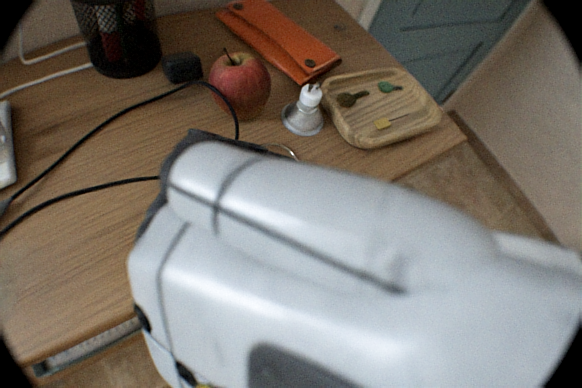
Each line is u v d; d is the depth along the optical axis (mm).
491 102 1405
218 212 51
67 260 201
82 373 768
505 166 1471
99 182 234
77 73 282
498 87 1342
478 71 1283
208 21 362
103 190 232
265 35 345
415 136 340
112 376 786
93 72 287
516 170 1424
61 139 244
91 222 218
